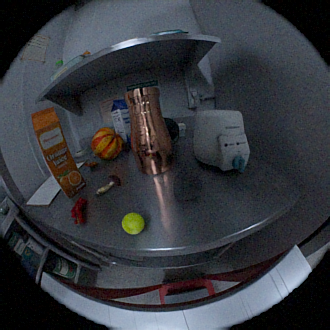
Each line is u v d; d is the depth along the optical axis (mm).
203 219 124
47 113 130
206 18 180
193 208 145
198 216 130
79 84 336
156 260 463
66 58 290
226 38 195
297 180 131
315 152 77
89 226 120
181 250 98
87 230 112
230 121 175
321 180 57
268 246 176
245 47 154
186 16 243
